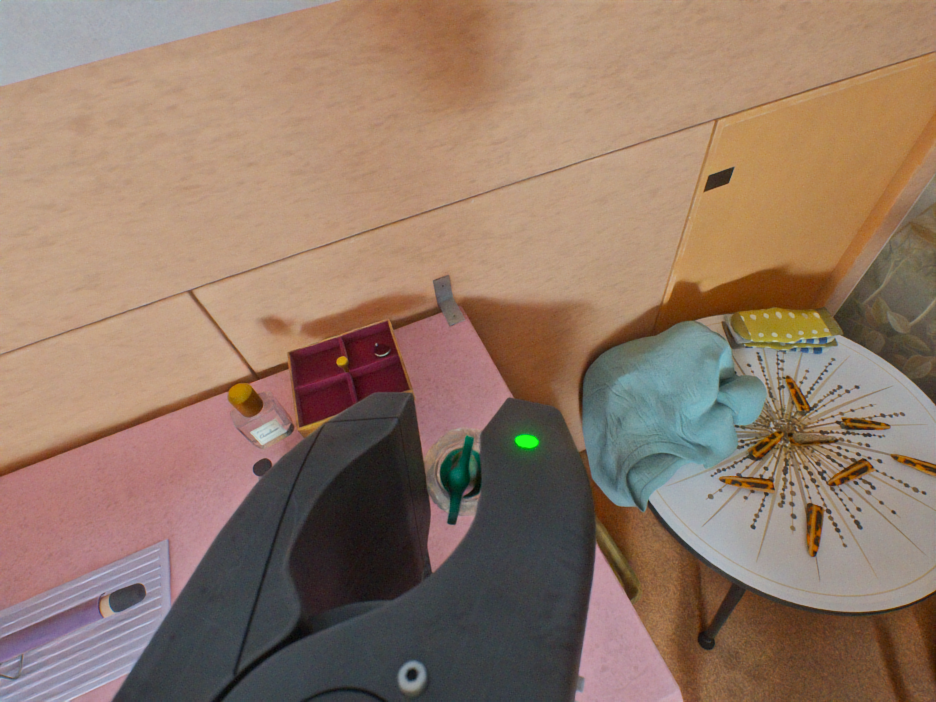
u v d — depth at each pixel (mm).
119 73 376
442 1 431
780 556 721
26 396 546
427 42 451
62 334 514
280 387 635
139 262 490
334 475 107
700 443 803
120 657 444
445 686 68
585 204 683
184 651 74
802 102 752
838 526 739
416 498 155
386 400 142
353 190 529
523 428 125
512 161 584
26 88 359
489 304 756
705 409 817
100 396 588
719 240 938
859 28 648
